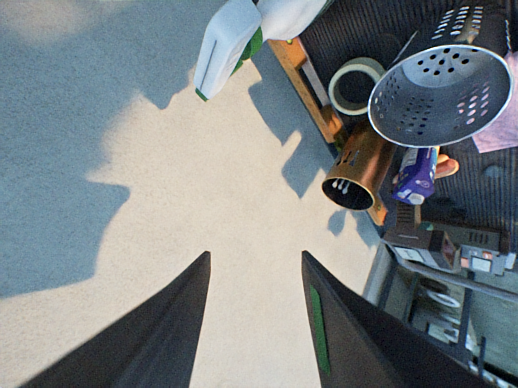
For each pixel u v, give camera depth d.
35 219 0.223
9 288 0.213
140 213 0.284
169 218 0.308
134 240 0.281
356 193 0.396
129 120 0.273
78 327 0.247
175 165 0.311
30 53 0.217
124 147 0.271
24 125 0.216
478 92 0.228
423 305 2.881
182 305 0.056
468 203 0.409
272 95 0.427
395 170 0.451
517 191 0.337
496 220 0.402
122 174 0.270
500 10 0.197
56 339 0.236
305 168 0.500
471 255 0.439
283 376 0.473
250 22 0.138
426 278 2.182
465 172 0.363
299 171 0.486
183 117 0.316
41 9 0.221
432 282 2.104
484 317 2.459
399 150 0.405
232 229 0.377
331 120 0.409
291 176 0.470
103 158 0.257
